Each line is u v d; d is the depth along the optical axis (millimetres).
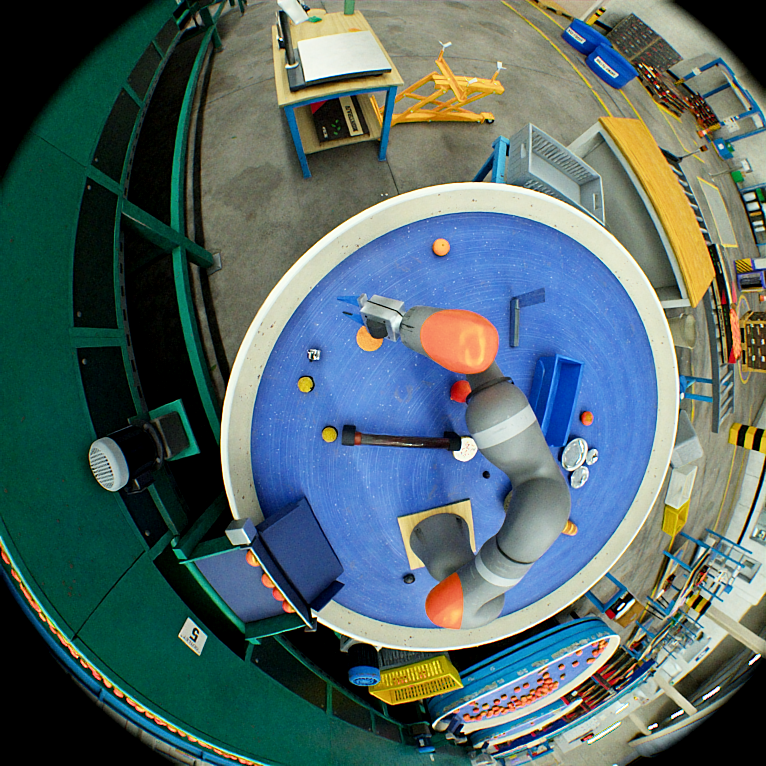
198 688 245
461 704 1122
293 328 861
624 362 1093
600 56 1444
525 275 972
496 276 954
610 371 1080
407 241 894
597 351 1057
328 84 816
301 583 764
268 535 730
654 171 964
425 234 902
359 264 877
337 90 829
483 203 884
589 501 1132
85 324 421
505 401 508
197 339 1113
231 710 260
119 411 531
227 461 746
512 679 1159
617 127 902
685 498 2273
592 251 1014
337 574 897
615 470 1146
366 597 987
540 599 1166
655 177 966
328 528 934
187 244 1094
